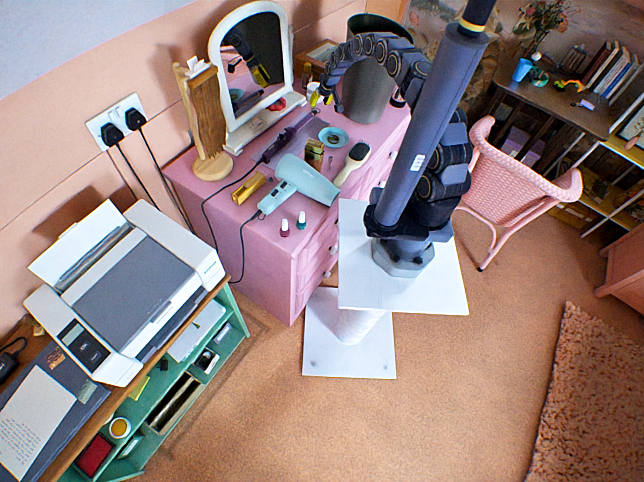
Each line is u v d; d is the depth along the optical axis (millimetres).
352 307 740
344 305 740
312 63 1144
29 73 485
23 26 354
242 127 1014
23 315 756
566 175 1453
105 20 513
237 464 1197
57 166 656
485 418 1369
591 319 1665
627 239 1729
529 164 2023
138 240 741
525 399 1426
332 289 1614
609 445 1300
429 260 772
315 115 1082
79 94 615
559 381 1445
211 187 911
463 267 1775
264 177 915
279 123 1084
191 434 1233
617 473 1252
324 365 1419
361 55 707
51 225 715
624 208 1801
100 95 658
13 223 625
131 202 912
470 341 1553
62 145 641
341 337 1431
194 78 647
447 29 318
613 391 1454
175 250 736
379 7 1669
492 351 1536
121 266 702
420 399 1392
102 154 744
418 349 1510
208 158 942
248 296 1530
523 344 1569
